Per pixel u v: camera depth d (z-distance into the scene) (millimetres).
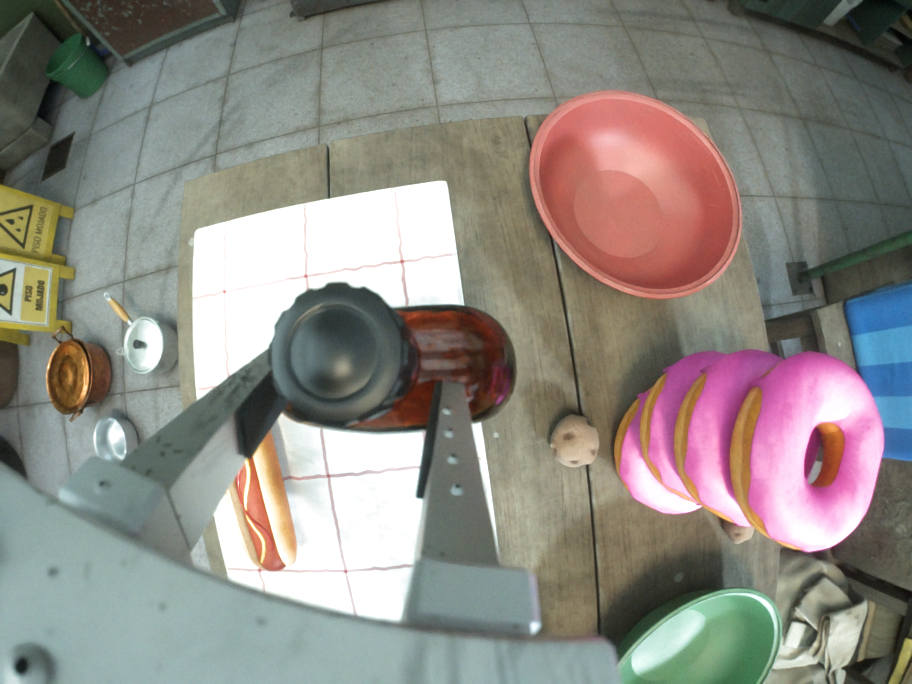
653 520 283
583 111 271
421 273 303
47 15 919
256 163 316
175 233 1144
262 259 305
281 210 310
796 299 1119
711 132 1186
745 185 1164
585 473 288
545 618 274
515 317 300
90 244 1146
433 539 62
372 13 1244
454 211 309
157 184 1167
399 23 1235
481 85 1197
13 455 1019
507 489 286
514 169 314
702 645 265
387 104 1189
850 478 133
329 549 280
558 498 285
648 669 263
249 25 1251
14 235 899
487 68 1206
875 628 765
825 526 127
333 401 81
